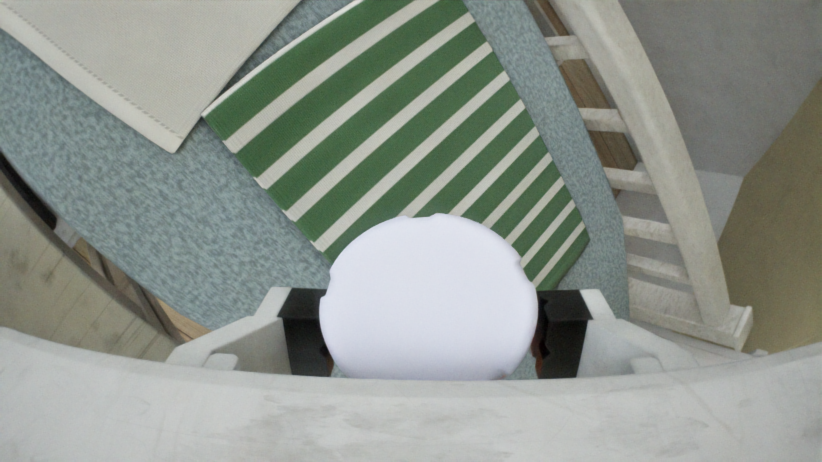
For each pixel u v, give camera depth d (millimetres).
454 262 108
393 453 61
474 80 397
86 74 243
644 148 554
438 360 103
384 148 363
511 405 69
